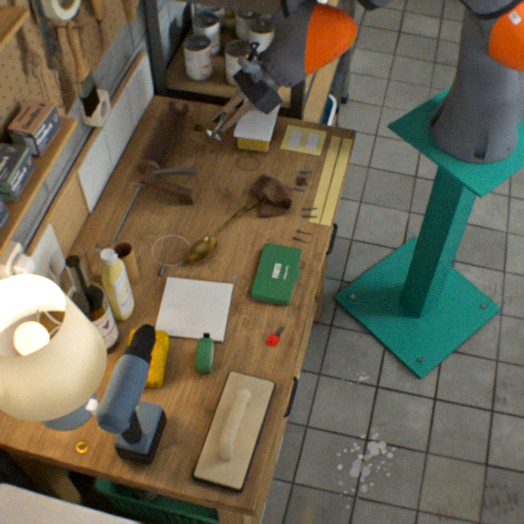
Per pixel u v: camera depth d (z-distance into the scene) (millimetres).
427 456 2293
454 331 2544
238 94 1536
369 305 2597
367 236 2788
